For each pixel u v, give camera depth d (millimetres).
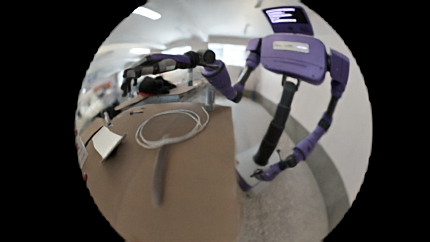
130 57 2155
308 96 1206
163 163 106
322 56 155
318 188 679
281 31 285
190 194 81
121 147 107
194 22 1283
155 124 194
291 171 1073
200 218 59
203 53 289
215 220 59
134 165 90
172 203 66
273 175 578
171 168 106
